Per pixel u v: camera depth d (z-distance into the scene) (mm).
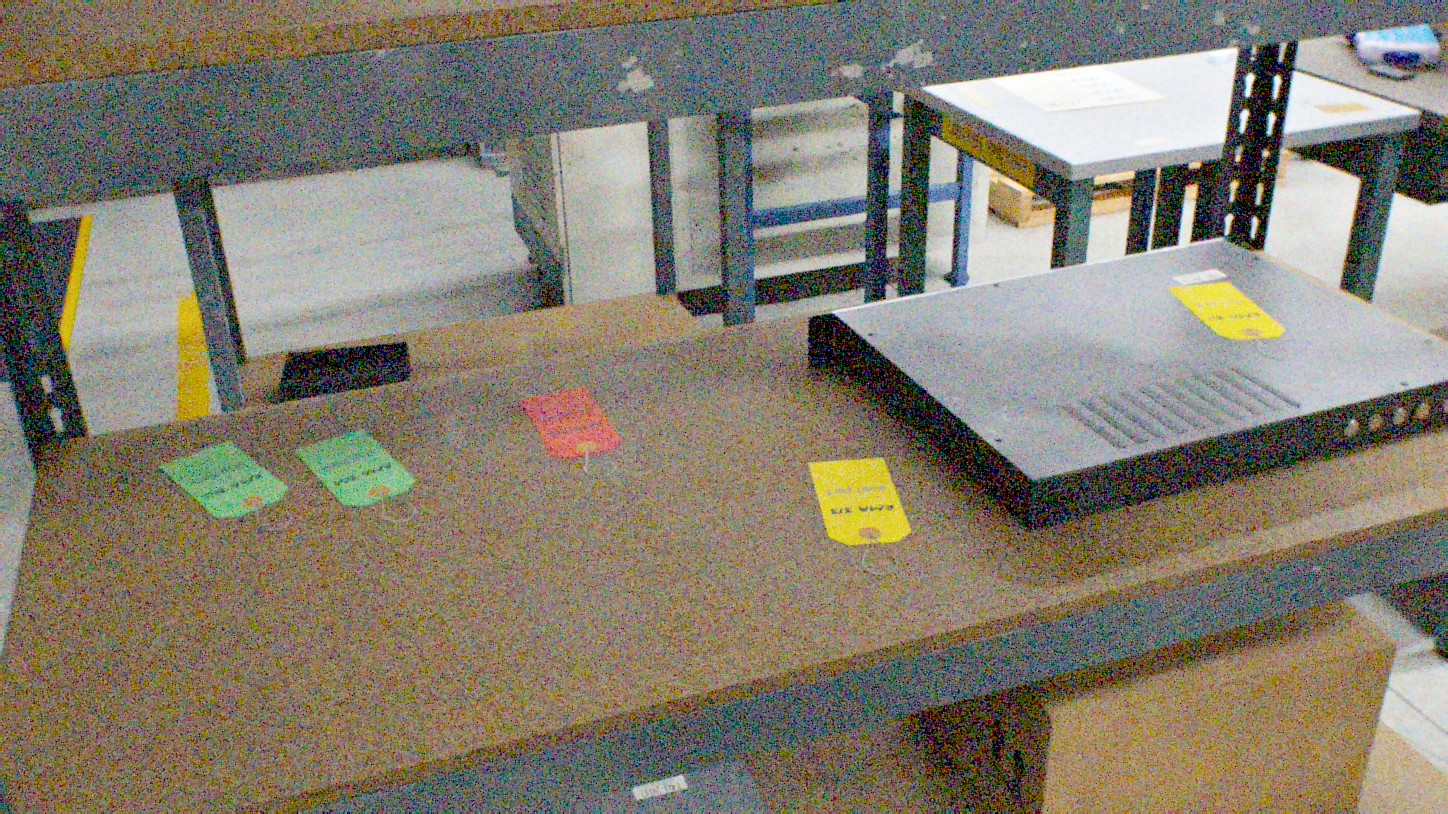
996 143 2184
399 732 813
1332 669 1200
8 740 817
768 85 680
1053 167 1993
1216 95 2240
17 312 1103
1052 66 729
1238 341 1158
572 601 926
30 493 2944
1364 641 1214
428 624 908
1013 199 4202
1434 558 1019
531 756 813
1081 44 729
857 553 968
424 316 3737
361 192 4713
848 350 1226
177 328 3712
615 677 853
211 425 1171
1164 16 739
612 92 655
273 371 2852
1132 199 2850
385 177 4856
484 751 801
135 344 3627
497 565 968
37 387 1134
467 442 1131
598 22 639
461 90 630
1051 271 1309
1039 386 1095
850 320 1221
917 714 1444
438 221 4424
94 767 794
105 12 638
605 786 843
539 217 3557
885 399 1173
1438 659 2309
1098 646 937
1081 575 936
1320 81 2299
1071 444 1009
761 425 1142
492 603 927
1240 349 1144
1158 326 1190
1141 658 1202
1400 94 2206
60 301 3898
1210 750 1204
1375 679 1221
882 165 2581
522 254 4136
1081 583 927
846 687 875
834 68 688
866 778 1361
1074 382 1099
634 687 844
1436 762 2090
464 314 3741
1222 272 1295
